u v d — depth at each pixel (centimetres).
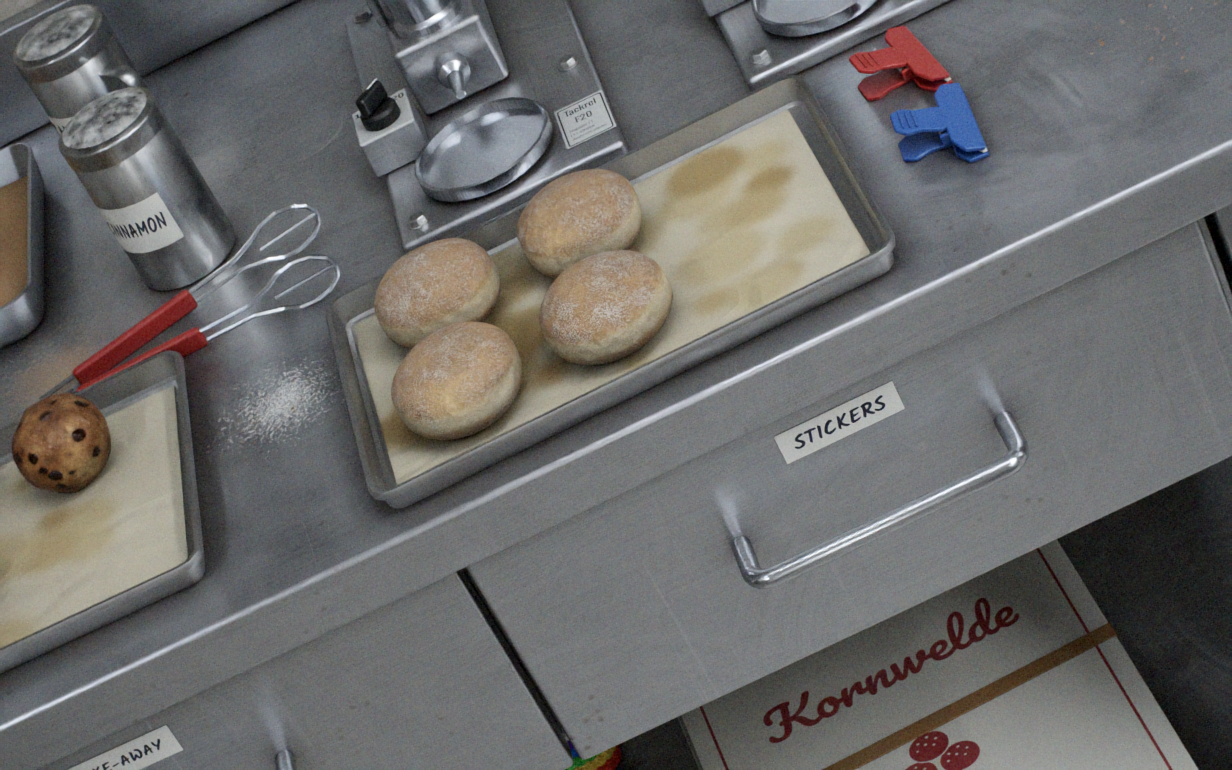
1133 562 243.1
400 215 193.9
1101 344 175.6
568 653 180.0
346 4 221.8
